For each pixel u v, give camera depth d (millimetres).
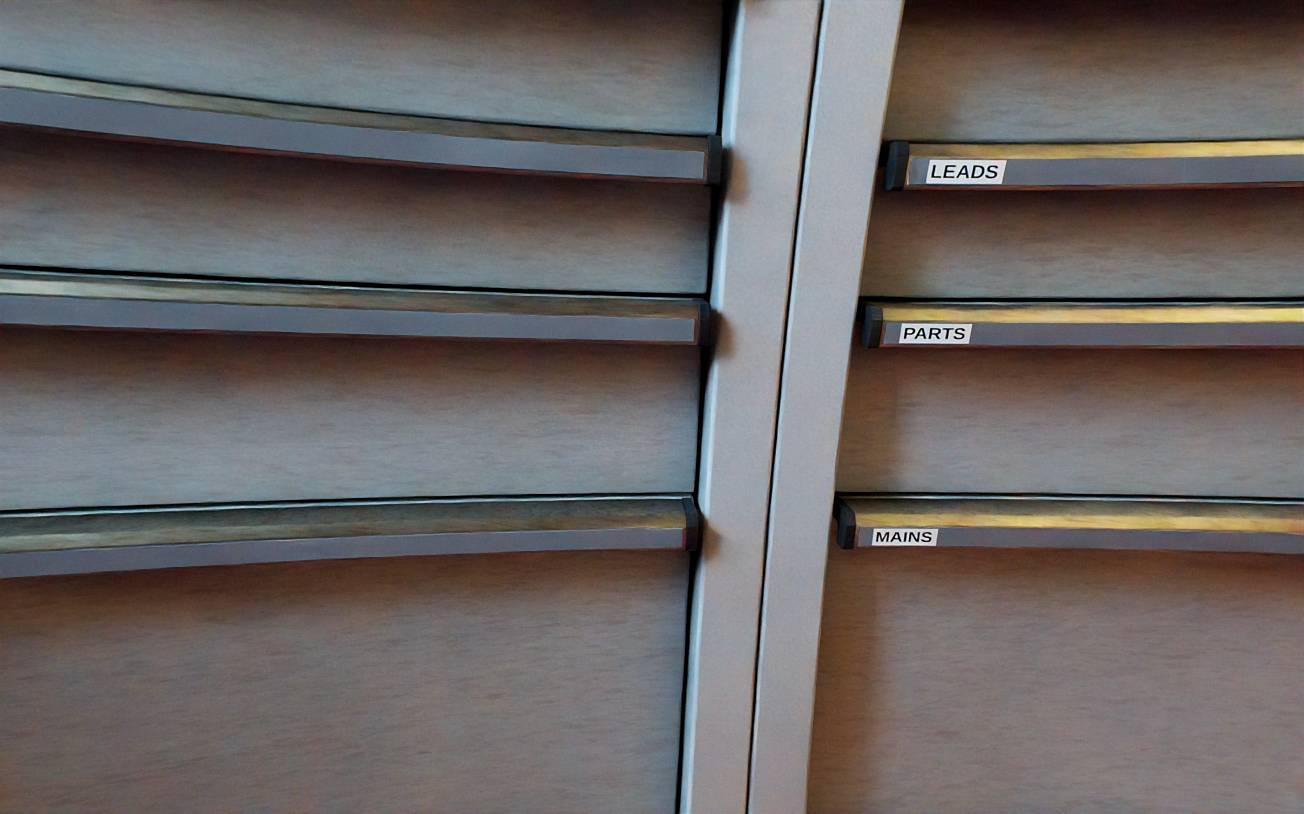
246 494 460
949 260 464
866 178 420
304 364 441
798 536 483
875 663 547
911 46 426
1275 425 521
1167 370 502
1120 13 435
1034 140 449
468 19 400
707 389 467
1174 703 580
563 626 511
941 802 586
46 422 437
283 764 515
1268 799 610
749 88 400
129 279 416
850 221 426
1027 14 429
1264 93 456
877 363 479
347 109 412
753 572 487
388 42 399
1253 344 467
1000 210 459
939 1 422
